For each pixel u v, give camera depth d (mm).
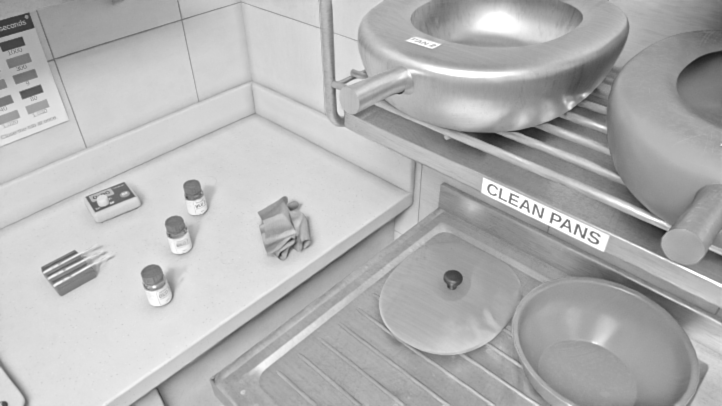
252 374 834
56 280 967
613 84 505
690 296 853
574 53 541
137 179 1253
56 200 1179
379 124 755
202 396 1045
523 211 595
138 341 884
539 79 524
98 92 1165
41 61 1047
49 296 964
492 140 719
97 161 1213
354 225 1113
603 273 936
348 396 806
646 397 777
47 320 919
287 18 1237
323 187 1219
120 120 1232
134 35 1170
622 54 755
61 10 1038
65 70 1093
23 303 950
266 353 864
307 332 902
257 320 1072
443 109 556
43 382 821
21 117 1064
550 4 754
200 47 1305
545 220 579
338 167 1282
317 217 1135
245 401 795
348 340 891
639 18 717
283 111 1395
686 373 734
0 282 992
